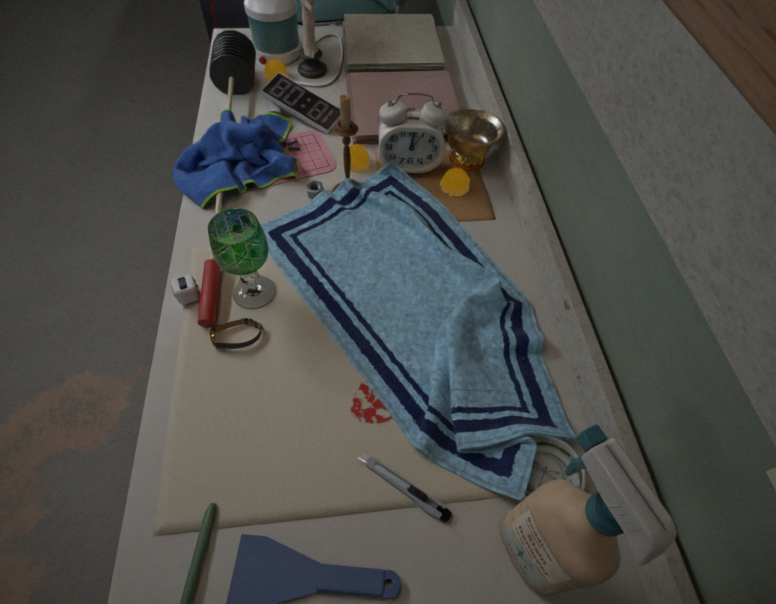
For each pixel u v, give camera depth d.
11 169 2.153
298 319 0.736
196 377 0.677
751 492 0.429
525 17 0.854
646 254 0.556
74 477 1.443
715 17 0.113
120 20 2.882
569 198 0.732
